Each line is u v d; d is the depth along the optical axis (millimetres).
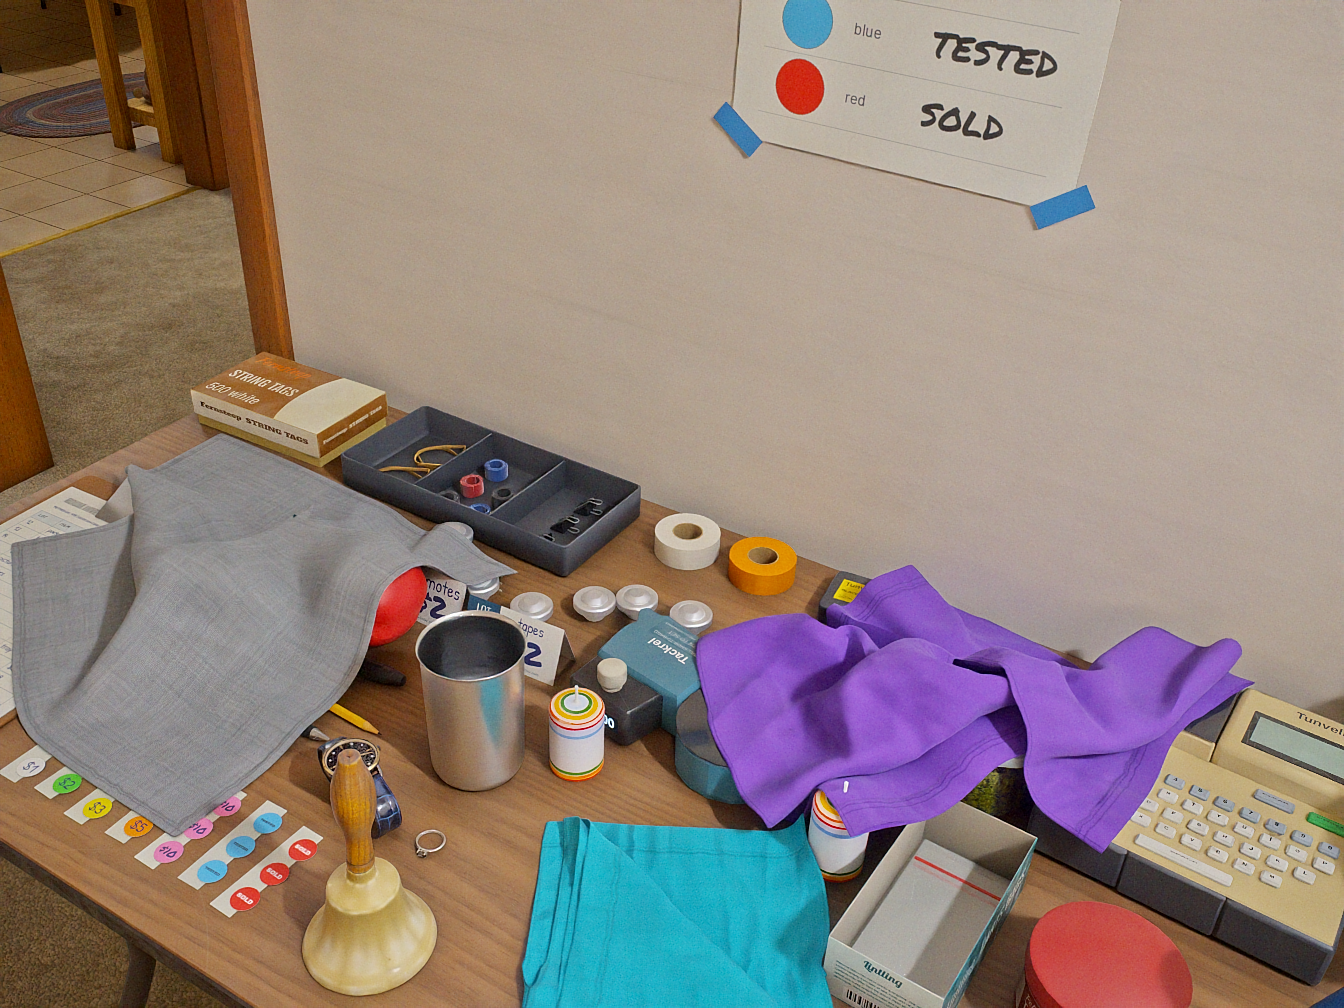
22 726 947
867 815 824
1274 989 798
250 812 886
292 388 1318
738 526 1218
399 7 1146
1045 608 1081
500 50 1110
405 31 1155
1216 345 905
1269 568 961
